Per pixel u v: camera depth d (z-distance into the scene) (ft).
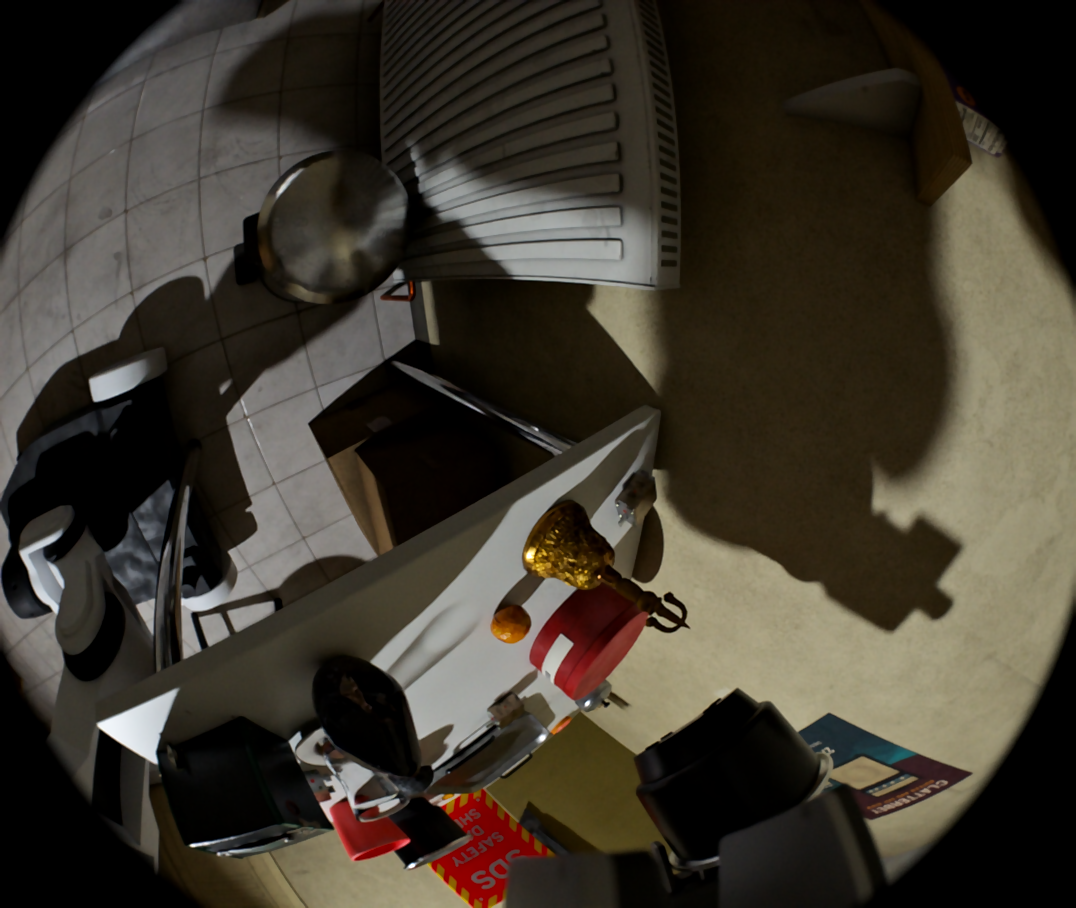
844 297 0.736
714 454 1.357
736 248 0.949
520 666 1.456
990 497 0.418
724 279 1.036
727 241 0.960
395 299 2.449
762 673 1.481
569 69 0.705
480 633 1.118
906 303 0.567
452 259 1.587
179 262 1.390
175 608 0.774
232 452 2.206
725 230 0.945
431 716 1.126
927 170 0.223
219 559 1.981
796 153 0.612
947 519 0.594
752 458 1.224
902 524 0.764
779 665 1.374
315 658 0.676
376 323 2.746
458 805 1.820
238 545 2.421
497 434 2.608
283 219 1.089
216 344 1.857
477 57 0.856
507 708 1.429
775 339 0.986
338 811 0.869
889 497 0.797
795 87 0.451
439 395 2.320
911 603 0.739
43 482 0.597
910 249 0.479
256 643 0.561
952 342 0.468
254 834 0.254
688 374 1.314
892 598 0.819
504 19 0.673
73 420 0.807
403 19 0.904
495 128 1.023
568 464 1.121
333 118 1.647
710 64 0.591
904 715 0.687
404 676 0.928
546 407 2.068
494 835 1.590
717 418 1.287
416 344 3.082
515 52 0.751
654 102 0.642
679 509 1.608
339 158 1.121
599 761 3.302
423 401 2.644
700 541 1.573
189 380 1.776
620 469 1.352
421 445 2.336
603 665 1.416
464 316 2.326
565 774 3.185
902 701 0.720
